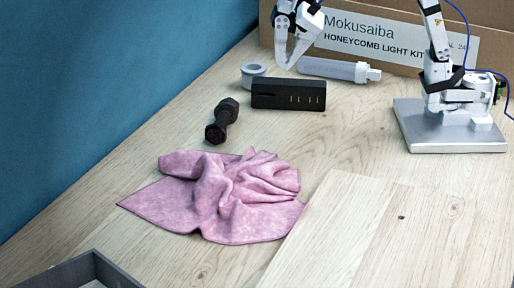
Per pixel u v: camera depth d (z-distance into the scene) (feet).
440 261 3.364
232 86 4.606
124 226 3.449
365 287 3.181
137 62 4.050
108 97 3.864
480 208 3.825
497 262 3.493
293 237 3.402
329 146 4.161
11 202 3.332
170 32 4.308
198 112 4.321
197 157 3.756
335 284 3.179
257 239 3.448
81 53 3.573
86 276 3.113
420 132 4.257
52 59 3.383
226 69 4.777
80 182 3.684
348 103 4.572
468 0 5.471
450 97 4.272
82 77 3.621
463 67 4.236
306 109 4.441
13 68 3.159
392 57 4.893
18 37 3.147
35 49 3.263
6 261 3.192
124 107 4.025
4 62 3.102
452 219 3.624
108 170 3.786
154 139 4.052
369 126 4.376
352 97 4.637
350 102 4.584
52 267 2.989
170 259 3.299
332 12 4.849
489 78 4.313
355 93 4.682
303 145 4.144
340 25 4.878
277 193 3.684
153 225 3.474
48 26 3.310
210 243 3.410
